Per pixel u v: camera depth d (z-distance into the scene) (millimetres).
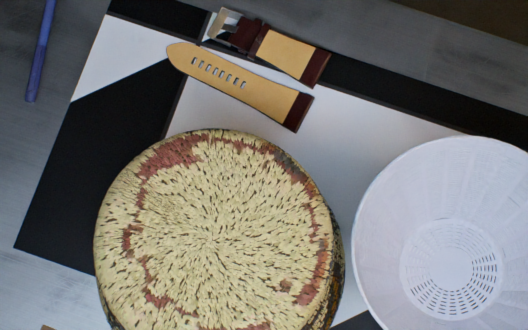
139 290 842
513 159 924
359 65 1033
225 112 1026
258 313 838
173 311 840
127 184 859
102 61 1036
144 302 841
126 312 843
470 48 1036
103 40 1040
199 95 1029
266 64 1034
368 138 1020
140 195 857
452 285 991
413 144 1018
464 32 1039
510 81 1030
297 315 844
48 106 1030
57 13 1047
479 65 1033
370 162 1015
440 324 972
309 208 854
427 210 988
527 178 930
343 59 1034
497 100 1027
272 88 1026
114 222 853
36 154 1021
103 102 1029
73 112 1027
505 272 990
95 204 1011
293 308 840
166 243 848
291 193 856
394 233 974
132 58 1036
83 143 1022
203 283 845
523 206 951
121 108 1027
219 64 1031
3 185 1016
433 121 1022
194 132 872
